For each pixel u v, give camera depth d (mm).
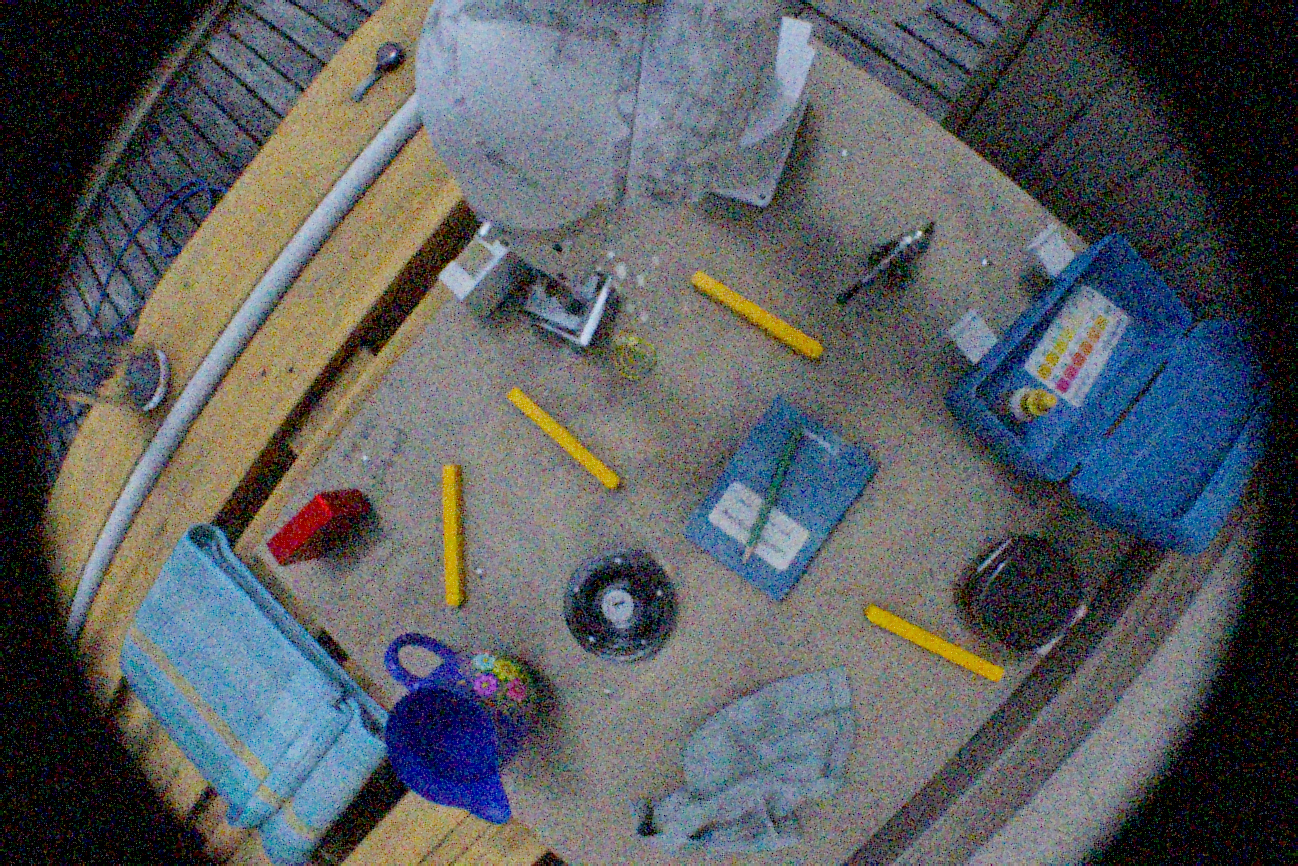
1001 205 468
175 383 576
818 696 464
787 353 484
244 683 514
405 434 521
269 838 494
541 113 167
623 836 479
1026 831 378
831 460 464
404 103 560
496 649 501
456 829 513
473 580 507
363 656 516
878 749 458
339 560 524
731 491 472
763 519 461
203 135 1476
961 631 455
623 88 169
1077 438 423
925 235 459
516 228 241
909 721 456
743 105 174
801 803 463
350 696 511
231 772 511
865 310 478
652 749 480
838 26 1236
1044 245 420
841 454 463
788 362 484
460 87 160
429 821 517
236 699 515
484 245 469
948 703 453
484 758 448
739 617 478
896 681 459
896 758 456
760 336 487
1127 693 393
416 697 434
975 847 401
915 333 472
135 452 580
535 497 504
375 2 1387
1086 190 511
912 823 429
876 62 1217
